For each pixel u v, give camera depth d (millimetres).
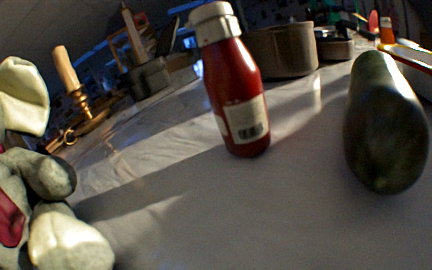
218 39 70
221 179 100
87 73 5402
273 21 4511
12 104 67
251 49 205
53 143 477
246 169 100
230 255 57
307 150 93
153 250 67
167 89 488
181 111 242
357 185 57
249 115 87
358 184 57
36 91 90
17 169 59
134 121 298
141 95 483
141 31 2190
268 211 70
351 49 210
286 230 58
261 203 75
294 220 60
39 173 57
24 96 82
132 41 2105
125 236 78
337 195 60
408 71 64
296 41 173
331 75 184
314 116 120
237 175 98
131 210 97
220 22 65
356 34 425
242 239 62
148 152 164
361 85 52
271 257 50
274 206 71
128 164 157
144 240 74
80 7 1176
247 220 70
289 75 202
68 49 2118
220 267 53
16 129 72
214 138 144
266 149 109
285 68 197
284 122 129
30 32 734
